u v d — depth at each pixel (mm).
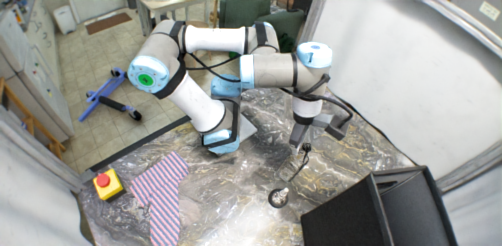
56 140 1299
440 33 461
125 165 587
